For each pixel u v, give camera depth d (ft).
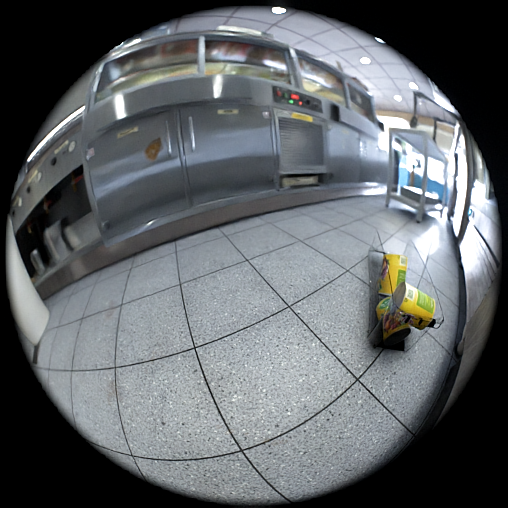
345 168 3.738
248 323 1.271
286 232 2.632
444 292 0.938
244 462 0.320
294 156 3.181
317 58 1.546
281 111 2.238
